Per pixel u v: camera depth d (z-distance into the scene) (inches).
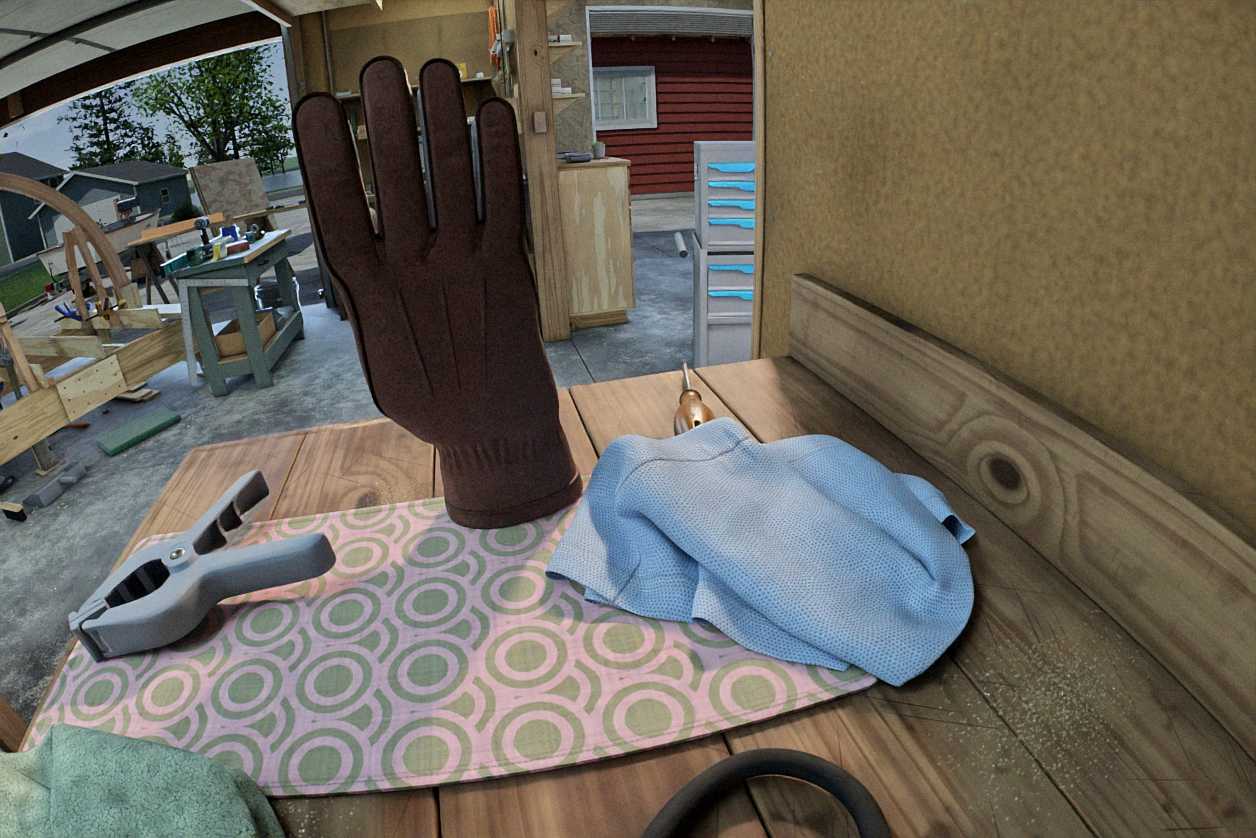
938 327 16.53
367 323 12.11
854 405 20.57
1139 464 9.87
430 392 13.15
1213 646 7.85
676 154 339.02
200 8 110.20
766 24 21.99
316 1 108.82
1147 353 9.80
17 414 84.58
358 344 12.41
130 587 12.45
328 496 17.15
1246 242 7.00
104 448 97.83
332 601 12.96
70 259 115.48
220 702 10.18
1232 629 7.43
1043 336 12.67
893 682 9.98
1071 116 10.32
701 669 10.97
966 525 13.43
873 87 16.86
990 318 14.37
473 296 12.67
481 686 10.83
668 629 11.96
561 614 12.51
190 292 108.09
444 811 8.60
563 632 12.04
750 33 308.67
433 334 12.65
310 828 8.11
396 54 149.58
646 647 11.57
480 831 8.29
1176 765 7.12
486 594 13.14
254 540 15.05
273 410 110.40
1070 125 10.42
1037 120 11.29
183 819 6.61
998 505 14.16
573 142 173.53
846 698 10.14
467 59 155.17
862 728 9.50
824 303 21.40
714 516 13.24
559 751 9.52
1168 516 9.07
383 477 17.99
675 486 13.72
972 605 11.02
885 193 17.67
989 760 8.43
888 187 17.45
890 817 7.91
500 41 116.15
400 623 12.35
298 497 17.16
